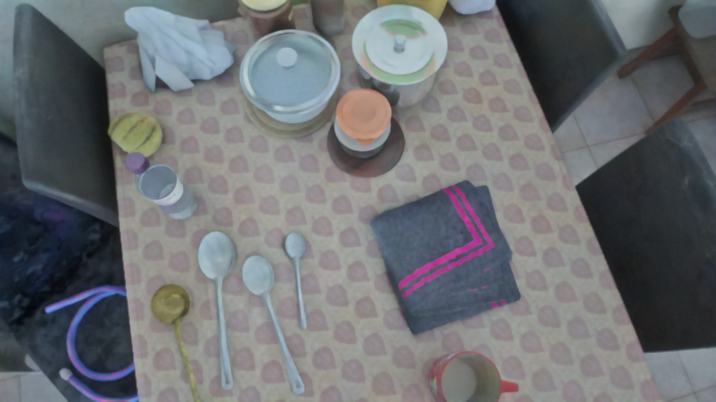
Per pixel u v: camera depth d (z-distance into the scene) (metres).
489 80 1.044
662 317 0.903
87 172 0.918
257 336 0.865
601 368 0.853
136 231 0.926
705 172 0.788
